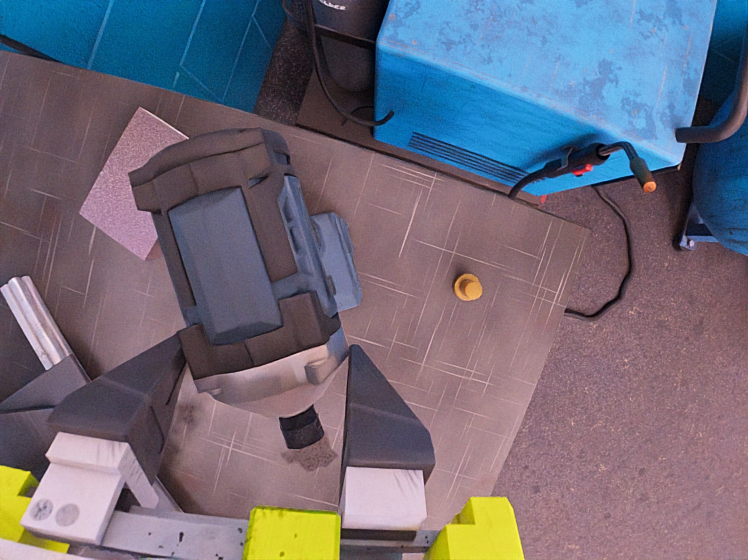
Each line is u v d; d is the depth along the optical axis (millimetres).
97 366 337
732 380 1236
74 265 328
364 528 110
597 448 1252
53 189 321
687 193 1168
